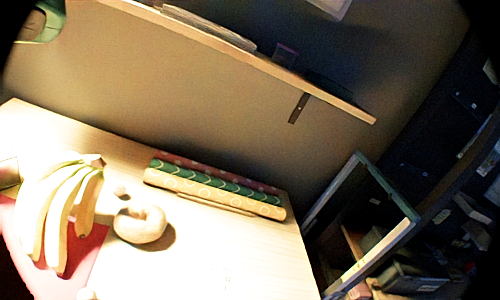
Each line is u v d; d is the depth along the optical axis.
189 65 0.655
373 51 0.665
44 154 0.527
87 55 0.612
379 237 0.734
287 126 0.779
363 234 0.884
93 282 0.362
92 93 0.671
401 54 0.672
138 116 0.723
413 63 0.689
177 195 0.623
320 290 0.890
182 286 0.432
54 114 0.664
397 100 0.755
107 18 0.569
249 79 0.688
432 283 0.672
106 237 0.442
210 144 0.795
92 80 0.651
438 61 0.687
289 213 0.790
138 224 0.447
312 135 0.804
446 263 0.979
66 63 0.616
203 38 0.443
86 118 0.711
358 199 0.815
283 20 0.609
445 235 1.037
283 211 0.715
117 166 0.618
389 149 0.725
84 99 0.678
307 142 0.818
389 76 0.709
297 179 0.904
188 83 0.682
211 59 0.651
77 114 0.701
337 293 0.650
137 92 0.683
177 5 0.571
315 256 1.006
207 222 0.599
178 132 0.763
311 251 0.958
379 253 0.558
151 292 0.396
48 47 0.585
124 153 0.674
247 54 0.465
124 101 0.694
